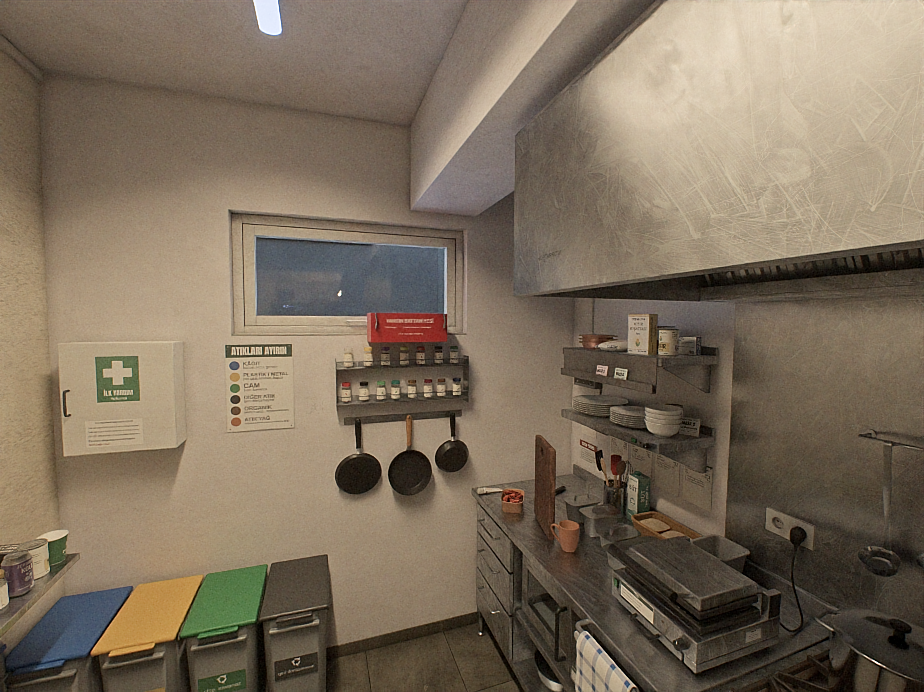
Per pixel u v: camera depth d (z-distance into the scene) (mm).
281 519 2017
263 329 1999
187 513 1878
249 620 1583
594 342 1976
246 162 1881
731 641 1075
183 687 1605
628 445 2080
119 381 1639
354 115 1999
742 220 548
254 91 1784
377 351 2131
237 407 1921
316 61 1578
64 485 1715
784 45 491
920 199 380
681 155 640
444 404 2270
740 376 1509
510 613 1863
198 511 1893
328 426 2069
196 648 1511
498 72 1066
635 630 1220
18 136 1500
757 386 1449
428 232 2248
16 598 1158
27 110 1547
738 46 547
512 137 1291
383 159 2087
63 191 1661
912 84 382
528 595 1787
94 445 1622
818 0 455
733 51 554
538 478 1890
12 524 1446
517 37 961
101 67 1597
